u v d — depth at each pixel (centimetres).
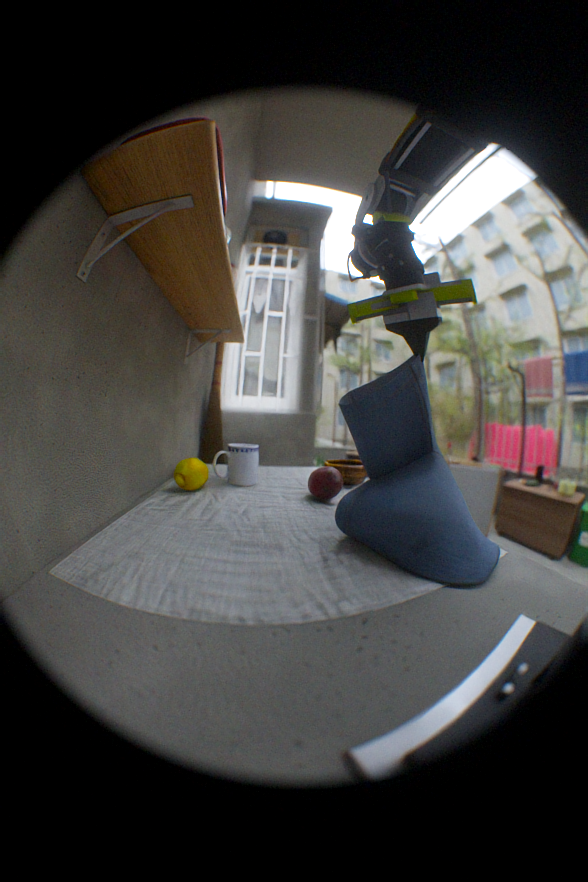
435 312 21.5
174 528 27.5
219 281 35.9
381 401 27.6
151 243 20.8
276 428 120.1
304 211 112.0
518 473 169.0
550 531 91.9
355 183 86.5
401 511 23.2
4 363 5.9
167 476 51.7
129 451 33.4
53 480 14.2
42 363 11.4
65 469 16.6
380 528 23.7
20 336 7.2
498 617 9.9
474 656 7.2
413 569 19.8
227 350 114.0
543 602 8.3
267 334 158.1
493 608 11.3
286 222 111.5
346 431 1079.7
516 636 6.4
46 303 9.3
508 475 185.9
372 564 22.7
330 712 5.7
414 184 12.5
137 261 23.7
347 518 26.9
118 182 6.8
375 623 13.6
